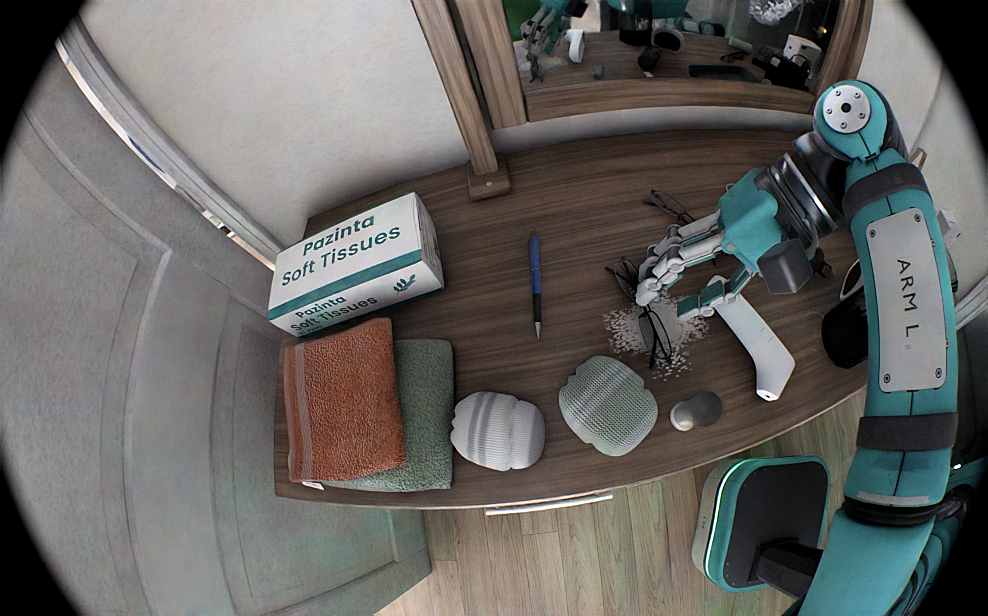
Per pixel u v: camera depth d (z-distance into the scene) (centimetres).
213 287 46.7
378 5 24.4
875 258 7.6
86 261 18.3
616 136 44.4
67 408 11.9
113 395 21.6
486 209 42.9
